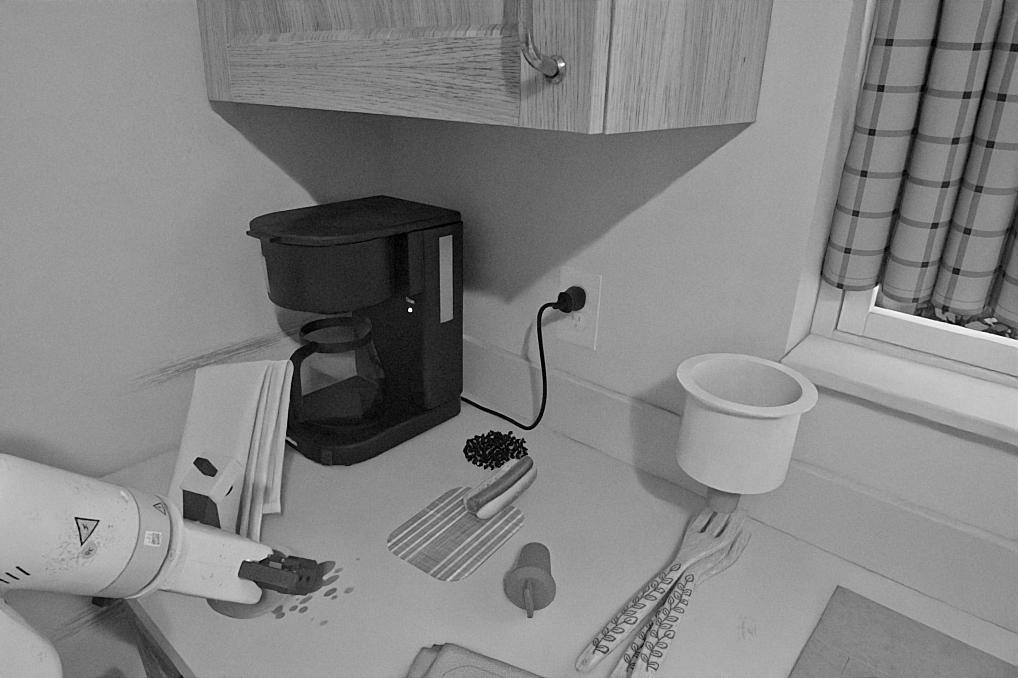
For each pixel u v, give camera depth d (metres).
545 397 0.949
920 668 0.612
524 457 0.883
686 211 0.799
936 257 0.693
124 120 0.798
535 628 0.663
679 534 0.806
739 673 0.615
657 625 0.634
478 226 1.043
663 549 0.779
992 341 0.705
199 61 0.847
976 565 0.665
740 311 0.789
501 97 0.525
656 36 0.510
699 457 0.671
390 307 0.986
